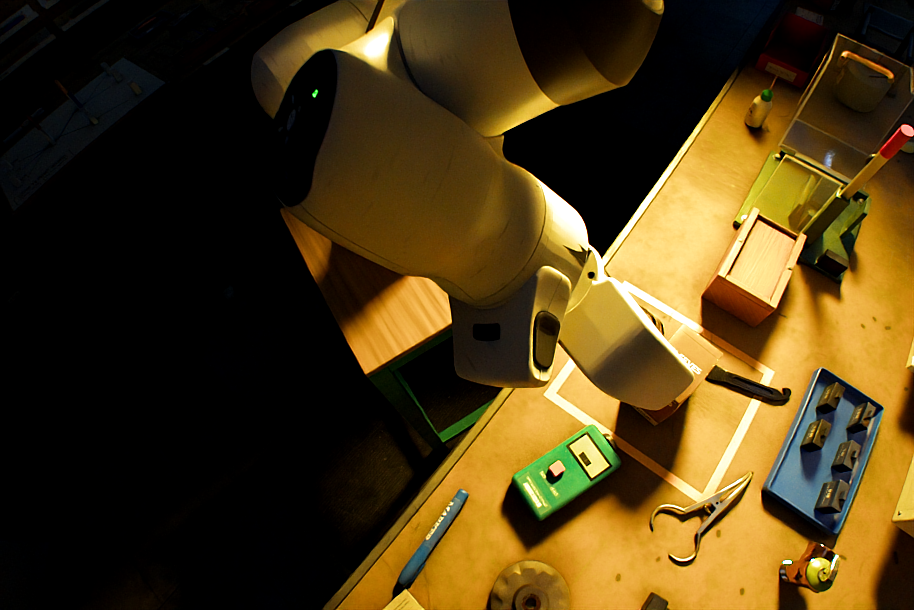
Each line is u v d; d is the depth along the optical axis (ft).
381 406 4.847
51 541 4.428
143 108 3.415
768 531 1.569
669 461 1.752
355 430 4.752
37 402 4.654
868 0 3.218
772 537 1.556
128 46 4.087
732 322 1.995
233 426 4.919
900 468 1.581
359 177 0.579
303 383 5.080
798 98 2.650
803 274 2.062
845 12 3.128
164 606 4.042
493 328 0.851
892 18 3.048
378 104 0.570
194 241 5.550
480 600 1.595
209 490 4.596
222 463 4.727
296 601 4.005
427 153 0.611
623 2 0.536
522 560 1.632
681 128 6.316
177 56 3.574
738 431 1.767
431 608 1.597
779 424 1.755
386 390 2.401
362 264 2.404
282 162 0.609
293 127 0.604
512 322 0.824
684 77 6.861
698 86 6.732
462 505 1.745
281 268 5.874
